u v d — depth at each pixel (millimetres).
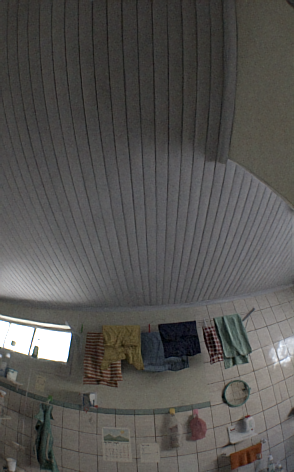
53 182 786
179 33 371
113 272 1280
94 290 1441
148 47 418
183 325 1192
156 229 1034
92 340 1255
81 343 1374
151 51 431
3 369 942
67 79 476
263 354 1190
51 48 357
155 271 1297
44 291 1458
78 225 978
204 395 1001
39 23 248
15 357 1144
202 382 1093
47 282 1356
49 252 1111
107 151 717
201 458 553
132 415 896
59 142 658
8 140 594
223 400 939
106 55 429
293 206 367
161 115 625
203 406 926
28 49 328
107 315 1627
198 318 1578
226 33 345
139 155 742
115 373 1041
